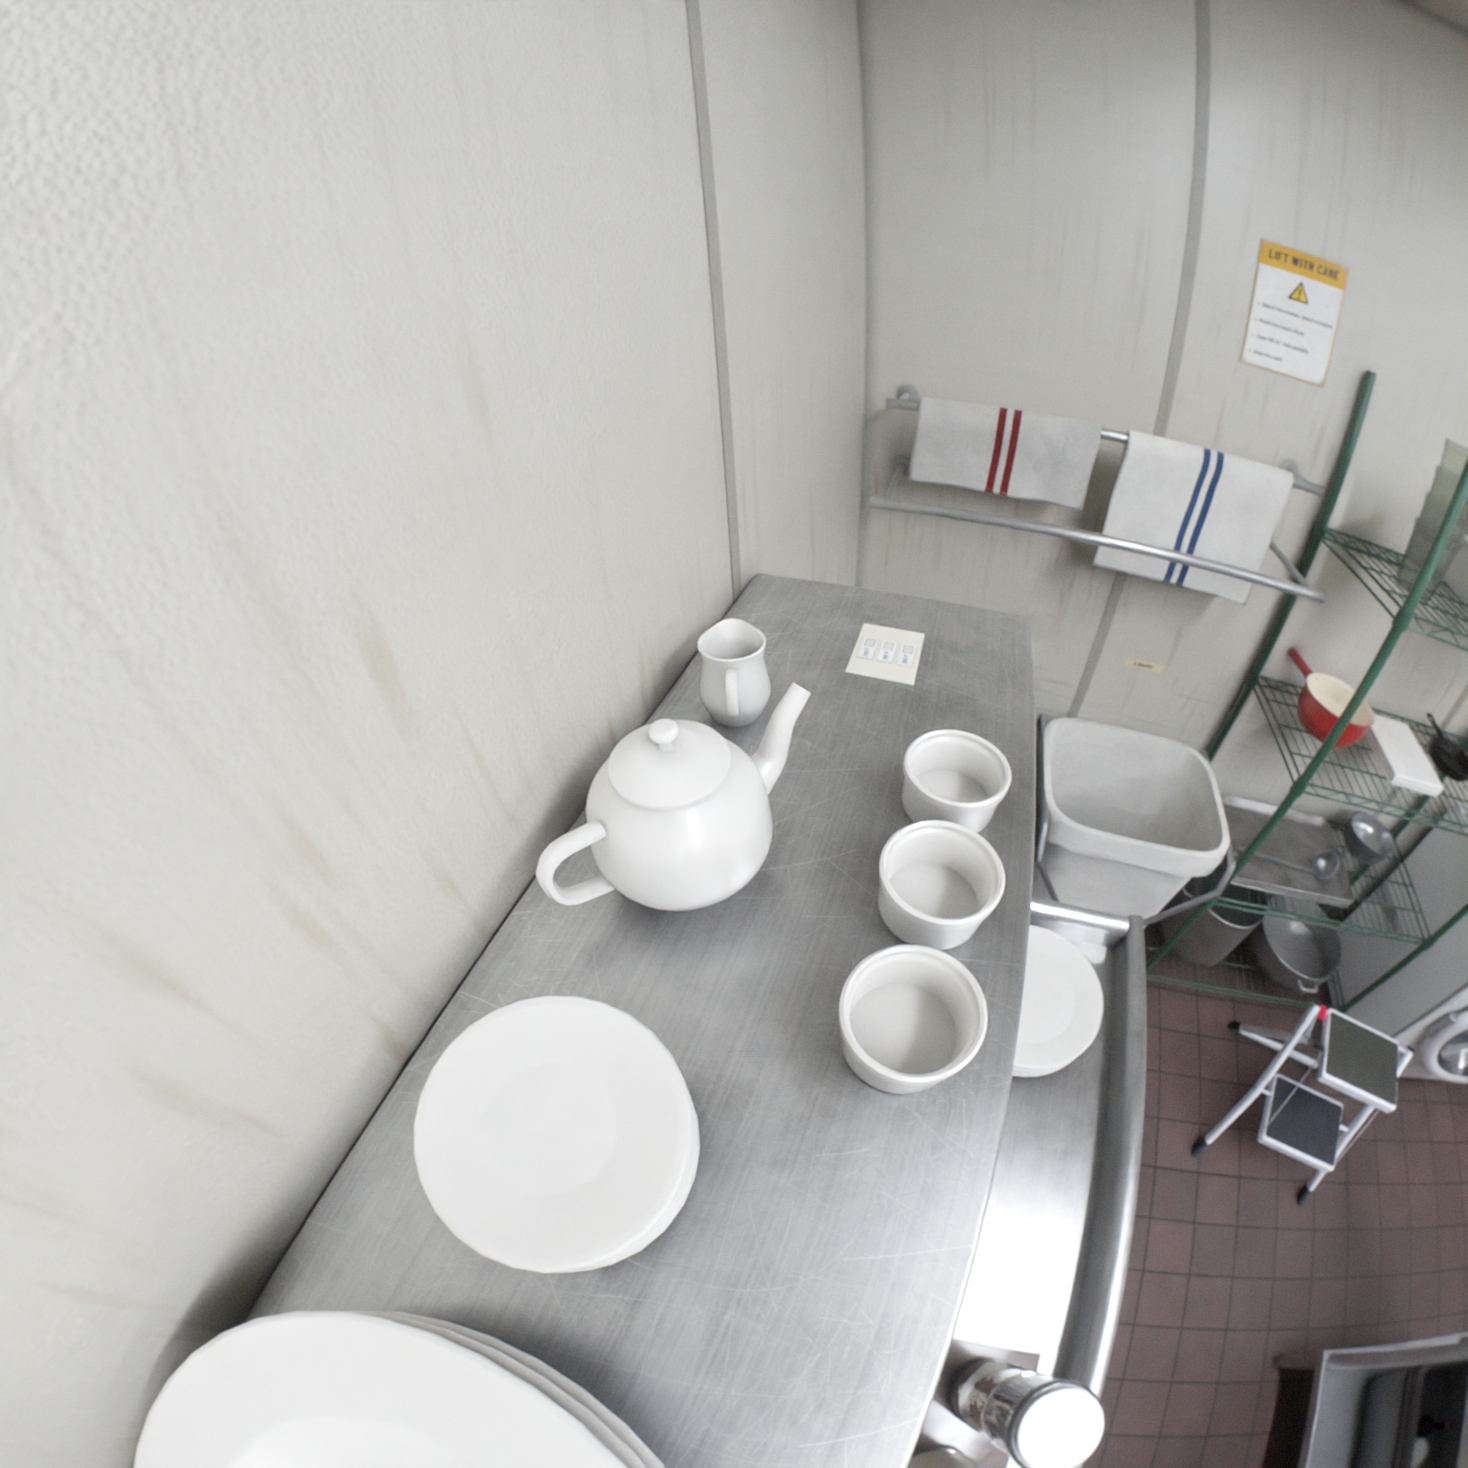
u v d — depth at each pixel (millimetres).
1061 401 1097
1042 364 1063
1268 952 1427
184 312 136
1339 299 642
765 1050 330
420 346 241
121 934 164
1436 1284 573
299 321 180
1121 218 781
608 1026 297
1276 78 416
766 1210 260
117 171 87
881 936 381
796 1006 350
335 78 134
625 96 290
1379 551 899
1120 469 1053
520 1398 139
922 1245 236
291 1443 113
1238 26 378
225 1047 211
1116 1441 679
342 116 148
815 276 767
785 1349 203
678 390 488
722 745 367
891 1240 240
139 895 171
